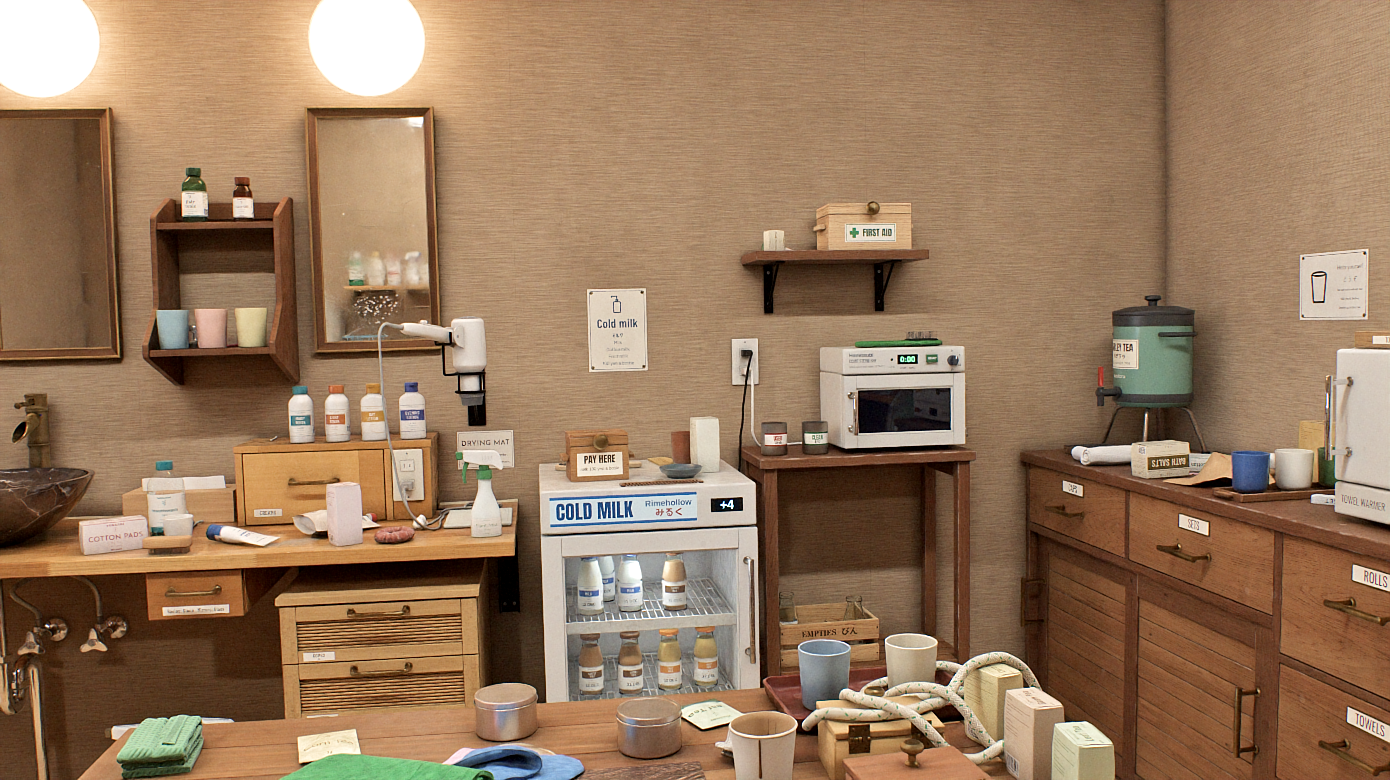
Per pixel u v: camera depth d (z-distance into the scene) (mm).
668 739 1164
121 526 2168
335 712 2180
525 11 2658
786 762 1029
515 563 2731
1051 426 2935
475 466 2704
